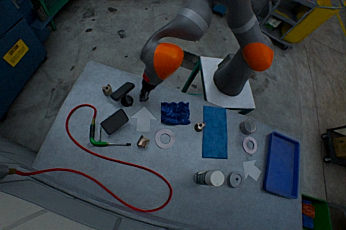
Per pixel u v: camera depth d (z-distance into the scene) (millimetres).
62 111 810
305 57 2897
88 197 611
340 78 2894
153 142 840
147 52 610
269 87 2343
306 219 1476
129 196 722
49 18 1669
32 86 1707
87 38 2092
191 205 752
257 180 854
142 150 815
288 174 894
